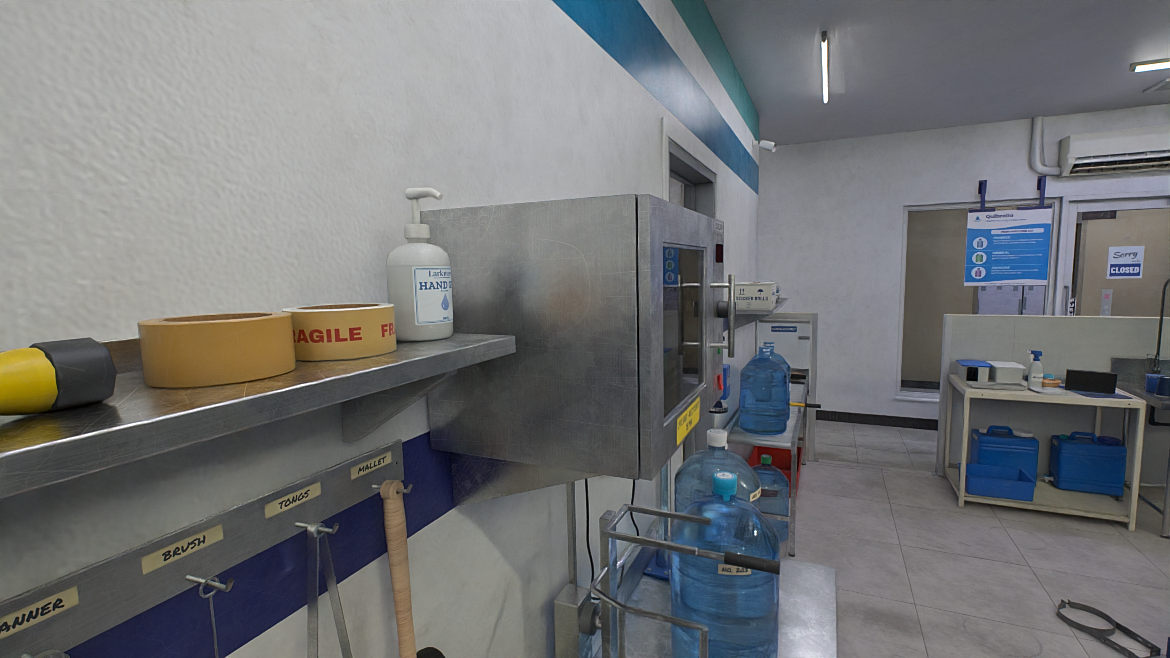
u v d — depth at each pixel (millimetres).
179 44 502
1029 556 2965
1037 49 3125
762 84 3633
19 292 407
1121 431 3625
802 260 5528
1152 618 2436
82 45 437
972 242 4879
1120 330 3571
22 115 406
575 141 1278
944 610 2525
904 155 5063
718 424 3084
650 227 646
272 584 601
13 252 404
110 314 459
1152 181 4378
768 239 5641
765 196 5607
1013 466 3687
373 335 524
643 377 669
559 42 1192
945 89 3820
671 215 731
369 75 708
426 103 809
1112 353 3600
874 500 3703
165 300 497
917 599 2609
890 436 5053
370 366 471
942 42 2996
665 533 1788
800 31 2817
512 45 1019
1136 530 3221
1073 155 4398
